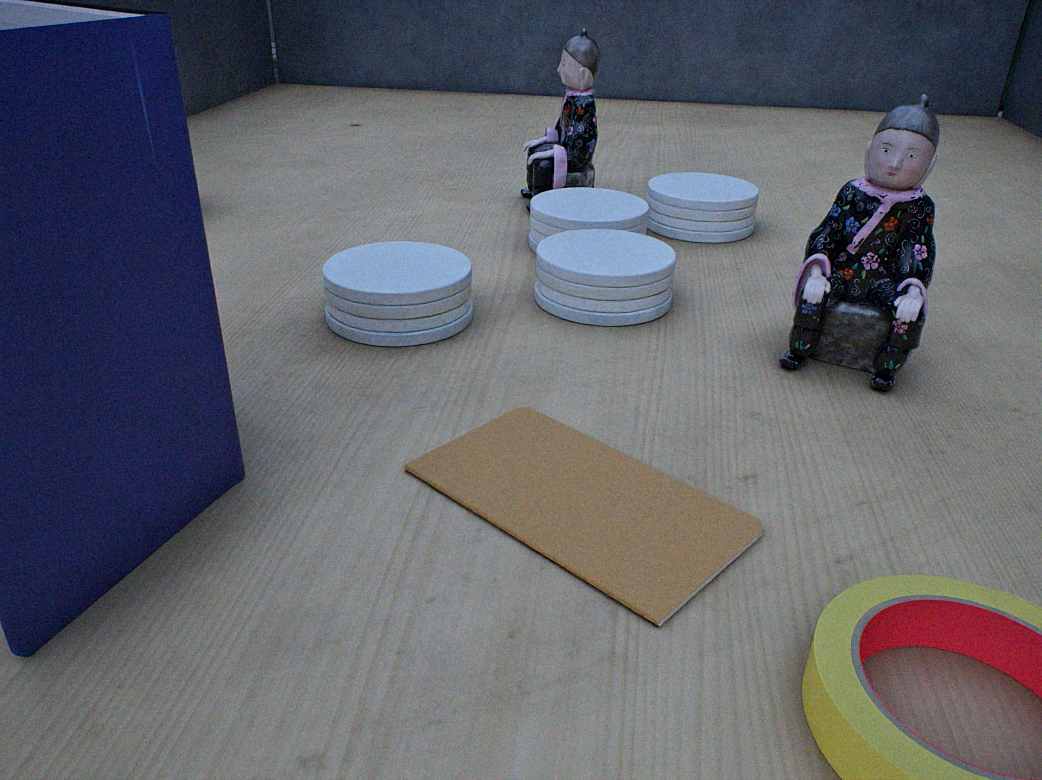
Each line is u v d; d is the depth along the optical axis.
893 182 0.486
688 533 0.378
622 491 0.406
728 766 0.277
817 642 0.295
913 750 0.255
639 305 0.584
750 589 0.352
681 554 0.365
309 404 0.480
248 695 0.298
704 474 0.427
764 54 1.342
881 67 1.328
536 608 0.339
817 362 0.543
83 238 0.298
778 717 0.294
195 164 0.956
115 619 0.329
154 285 0.334
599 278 0.569
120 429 0.332
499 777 0.271
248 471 0.420
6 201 0.267
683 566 0.358
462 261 0.583
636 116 1.271
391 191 0.876
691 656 0.319
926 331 0.591
